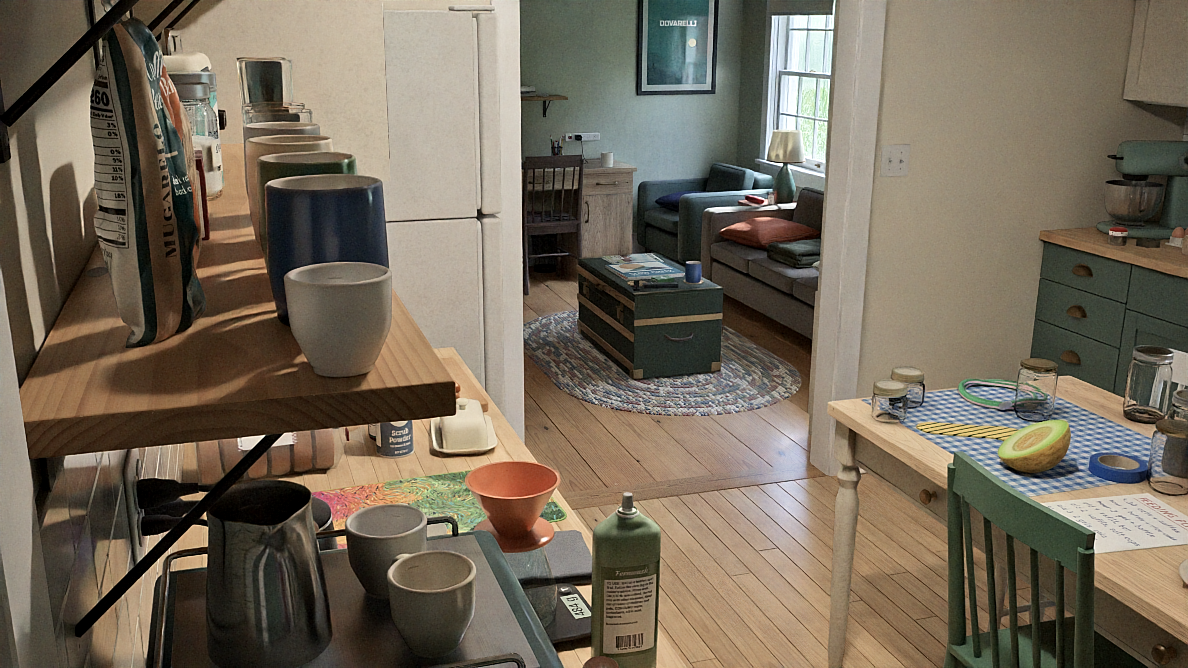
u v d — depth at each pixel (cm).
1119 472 230.3
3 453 49.6
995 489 199.0
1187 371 276.4
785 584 341.9
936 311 420.3
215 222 113.7
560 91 762.7
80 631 70.8
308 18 185.8
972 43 394.1
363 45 189.7
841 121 393.5
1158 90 403.6
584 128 775.1
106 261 71.5
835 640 293.3
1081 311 409.1
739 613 325.0
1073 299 414.0
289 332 73.7
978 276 421.9
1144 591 186.9
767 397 510.9
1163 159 403.9
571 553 161.1
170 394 61.4
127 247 69.2
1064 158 419.5
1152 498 223.3
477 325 276.6
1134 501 221.9
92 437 58.4
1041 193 420.6
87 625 70.9
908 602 331.6
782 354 579.2
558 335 610.8
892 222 403.7
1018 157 413.0
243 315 77.9
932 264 414.0
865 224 398.3
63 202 87.0
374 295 62.9
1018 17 397.0
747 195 714.3
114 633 89.0
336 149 193.0
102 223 70.7
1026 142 412.3
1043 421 241.6
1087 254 405.3
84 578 76.3
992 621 211.0
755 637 312.4
